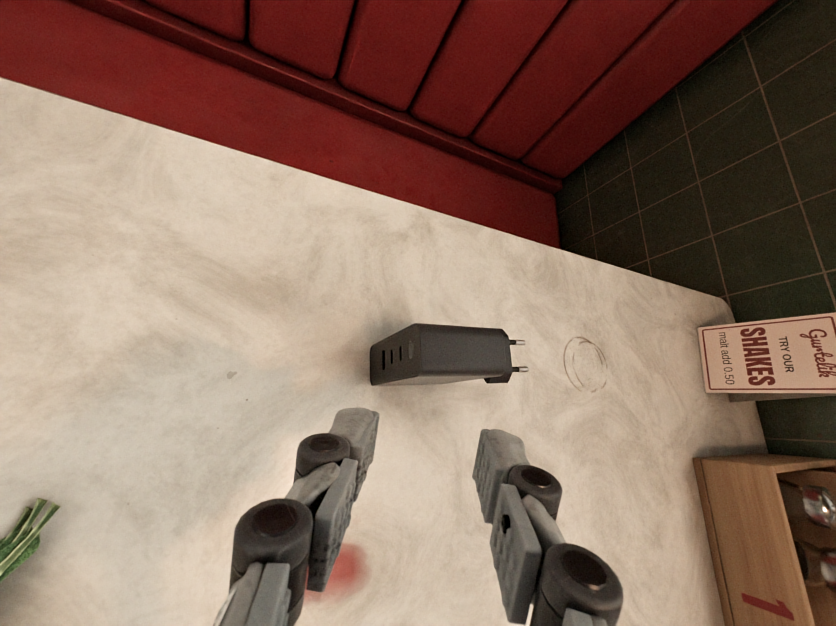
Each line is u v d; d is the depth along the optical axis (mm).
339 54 597
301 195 263
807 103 505
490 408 293
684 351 452
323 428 229
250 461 206
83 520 169
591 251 803
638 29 565
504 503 80
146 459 185
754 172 549
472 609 244
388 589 223
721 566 365
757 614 336
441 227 318
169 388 197
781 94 533
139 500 180
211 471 197
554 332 351
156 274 208
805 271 481
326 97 659
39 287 183
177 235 219
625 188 748
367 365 253
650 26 574
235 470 202
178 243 218
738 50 594
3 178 188
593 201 818
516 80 644
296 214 258
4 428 165
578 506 309
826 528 357
